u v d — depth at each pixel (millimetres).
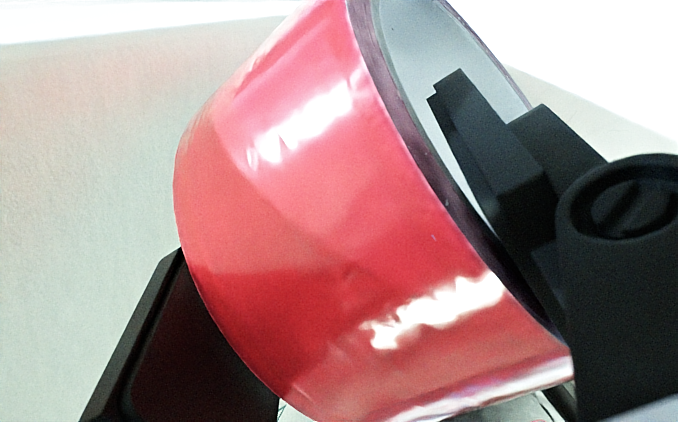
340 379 84
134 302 128
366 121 67
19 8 179
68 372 115
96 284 117
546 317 70
